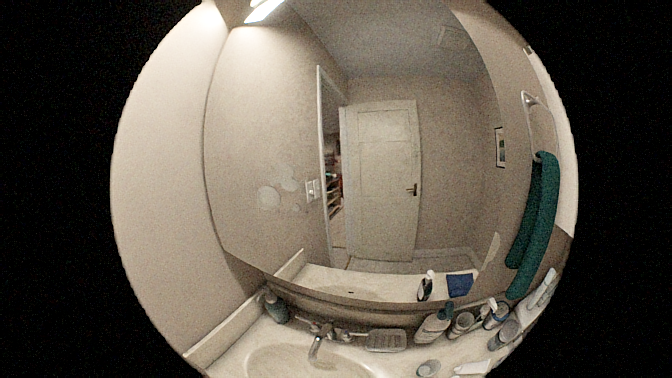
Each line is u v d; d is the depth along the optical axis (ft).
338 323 1.177
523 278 0.290
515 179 0.545
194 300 0.502
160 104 0.280
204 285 0.684
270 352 0.704
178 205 0.613
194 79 0.519
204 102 0.729
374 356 0.704
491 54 0.341
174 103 0.424
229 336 0.587
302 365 0.711
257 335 0.830
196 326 0.340
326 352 0.805
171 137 0.497
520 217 0.548
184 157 0.659
